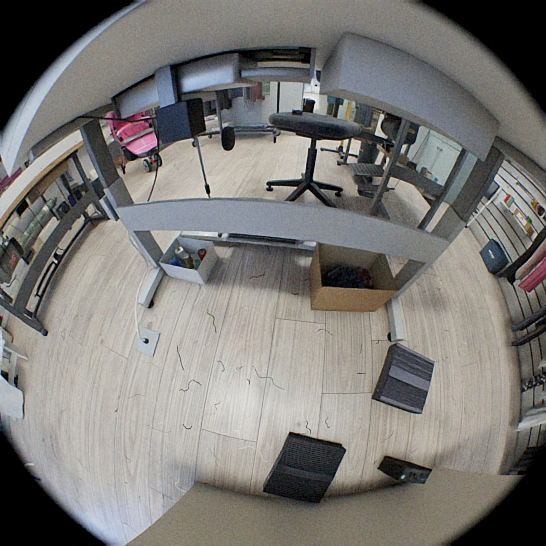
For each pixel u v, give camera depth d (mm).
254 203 352
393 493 207
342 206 1030
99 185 934
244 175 1224
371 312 653
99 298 628
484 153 102
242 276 725
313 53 125
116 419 358
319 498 251
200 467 330
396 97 111
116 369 470
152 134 1255
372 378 516
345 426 430
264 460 368
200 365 530
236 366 538
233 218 392
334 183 1204
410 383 444
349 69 98
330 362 552
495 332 554
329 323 628
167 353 539
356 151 1846
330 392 497
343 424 435
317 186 990
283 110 1742
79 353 460
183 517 109
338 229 381
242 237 645
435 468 242
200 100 238
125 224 424
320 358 560
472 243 1012
